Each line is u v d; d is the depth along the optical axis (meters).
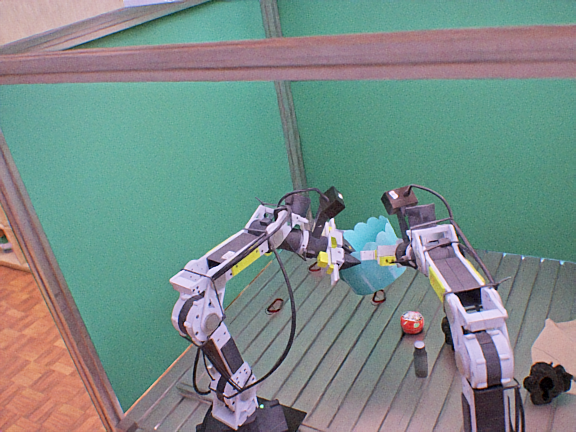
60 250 1.248
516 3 1.457
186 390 1.478
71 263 1.277
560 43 0.482
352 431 1.328
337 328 1.642
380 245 1.359
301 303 1.778
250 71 0.659
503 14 1.487
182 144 1.550
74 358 1.307
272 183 1.974
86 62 0.790
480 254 1.856
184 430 1.397
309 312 1.729
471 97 1.642
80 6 3.167
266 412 1.345
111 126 1.331
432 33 0.559
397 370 1.459
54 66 0.828
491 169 1.721
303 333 1.647
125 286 1.429
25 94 1.131
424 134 1.773
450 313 0.901
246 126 1.800
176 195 1.553
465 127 1.696
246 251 1.054
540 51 0.495
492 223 1.810
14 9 3.444
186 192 1.587
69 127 1.231
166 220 1.530
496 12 1.493
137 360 1.497
